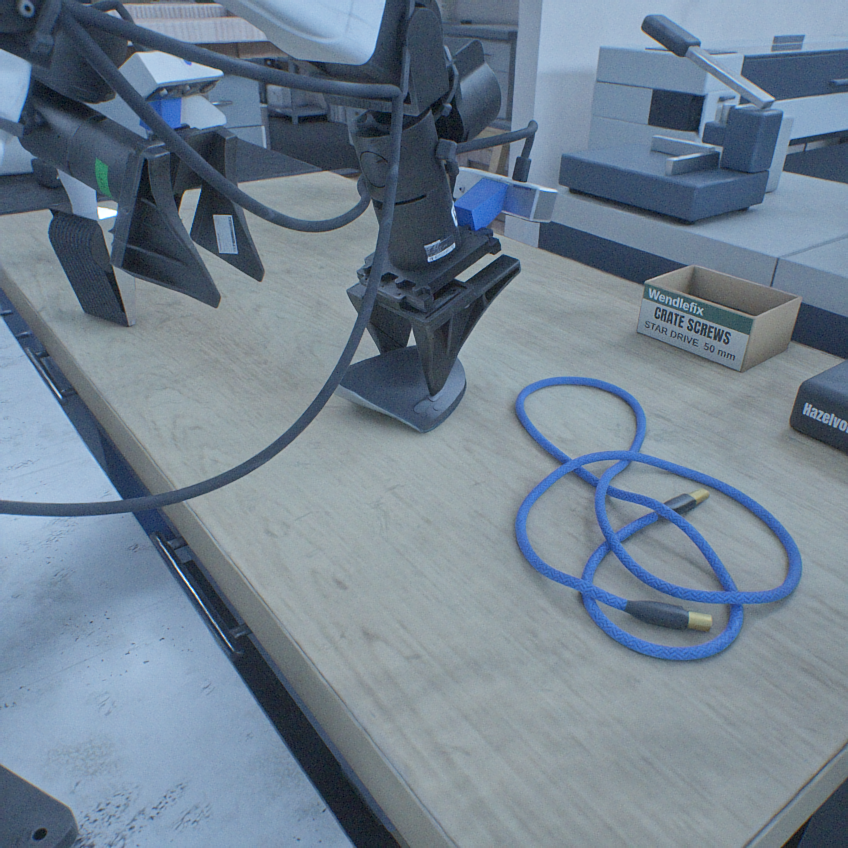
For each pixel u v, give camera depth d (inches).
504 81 176.28
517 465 22.04
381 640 16.14
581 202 39.25
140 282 34.52
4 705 15.99
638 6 97.80
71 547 20.41
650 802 13.06
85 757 14.97
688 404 25.40
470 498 20.60
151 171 21.38
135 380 26.23
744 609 17.12
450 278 21.90
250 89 103.56
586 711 14.66
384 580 17.75
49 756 14.97
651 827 12.67
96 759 14.93
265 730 15.57
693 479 21.46
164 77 21.10
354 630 16.38
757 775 13.54
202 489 15.45
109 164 23.14
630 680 15.33
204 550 19.87
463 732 14.21
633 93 83.76
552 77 94.13
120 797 14.25
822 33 124.68
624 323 31.32
